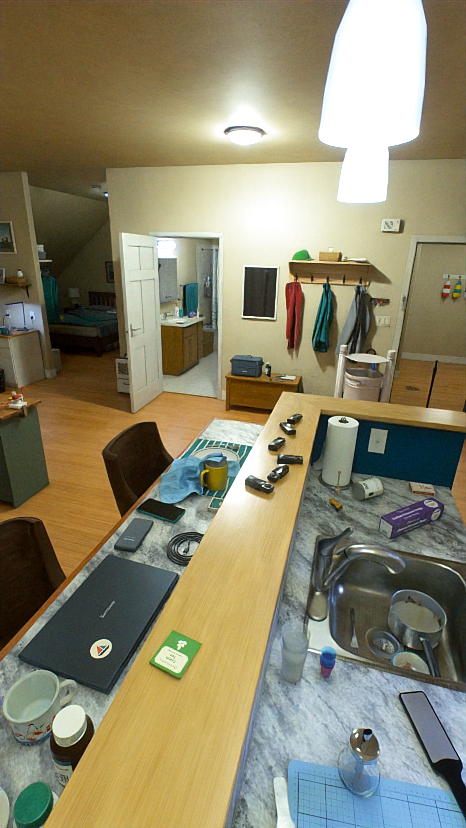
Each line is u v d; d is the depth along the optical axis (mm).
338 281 4463
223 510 1024
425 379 6621
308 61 2021
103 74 2239
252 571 828
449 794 723
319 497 1634
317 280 4520
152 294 4966
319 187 4210
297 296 4565
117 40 1873
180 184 4583
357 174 1026
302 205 4314
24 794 528
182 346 6181
